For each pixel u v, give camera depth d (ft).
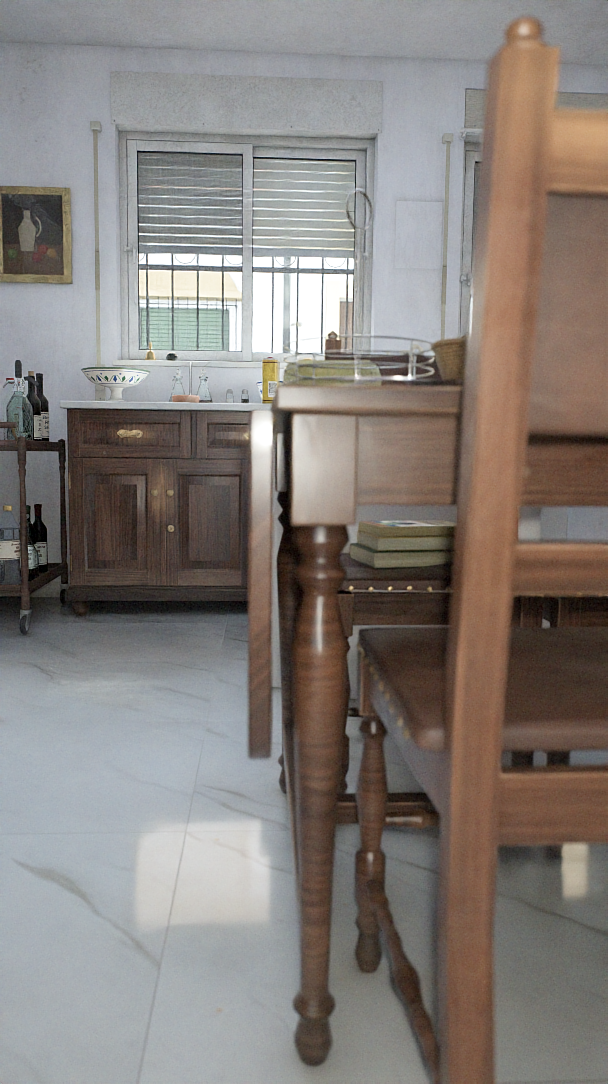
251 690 2.537
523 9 10.478
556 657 2.905
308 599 2.768
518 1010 3.255
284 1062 2.962
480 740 2.035
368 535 5.365
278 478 5.013
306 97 11.755
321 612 2.746
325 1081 2.875
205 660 8.696
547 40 11.250
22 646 9.222
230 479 10.795
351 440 2.649
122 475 10.718
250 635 2.520
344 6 10.457
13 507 12.189
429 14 10.623
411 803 4.092
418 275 12.140
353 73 11.780
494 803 2.055
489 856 2.070
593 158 1.742
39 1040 3.058
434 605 4.793
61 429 12.103
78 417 10.581
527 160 1.720
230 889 4.133
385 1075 2.906
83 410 10.636
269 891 4.119
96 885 4.156
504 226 1.750
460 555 1.977
